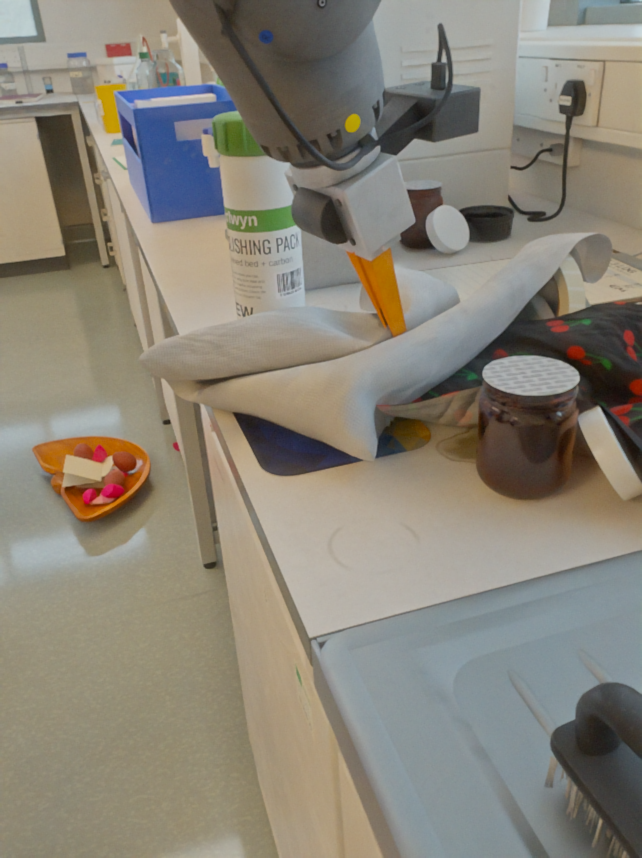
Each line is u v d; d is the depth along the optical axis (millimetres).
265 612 786
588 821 338
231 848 1281
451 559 506
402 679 415
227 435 677
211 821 1326
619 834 310
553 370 539
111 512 2109
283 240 715
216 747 1458
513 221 1286
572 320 706
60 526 2141
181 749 1459
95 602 1847
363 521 550
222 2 397
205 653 1676
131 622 1778
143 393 2891
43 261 4405
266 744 1058
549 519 539
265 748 1085
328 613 467
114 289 4074
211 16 433
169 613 1797
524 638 443
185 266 1162
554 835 340
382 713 396
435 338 625
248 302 744
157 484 2308
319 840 722
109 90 2610
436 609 459
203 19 440
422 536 530
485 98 1194
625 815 314
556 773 367
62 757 1461
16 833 1330
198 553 1994
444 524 541
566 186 1351
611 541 514
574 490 570
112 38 4562
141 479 2213
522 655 434
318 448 644
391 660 427
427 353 620
